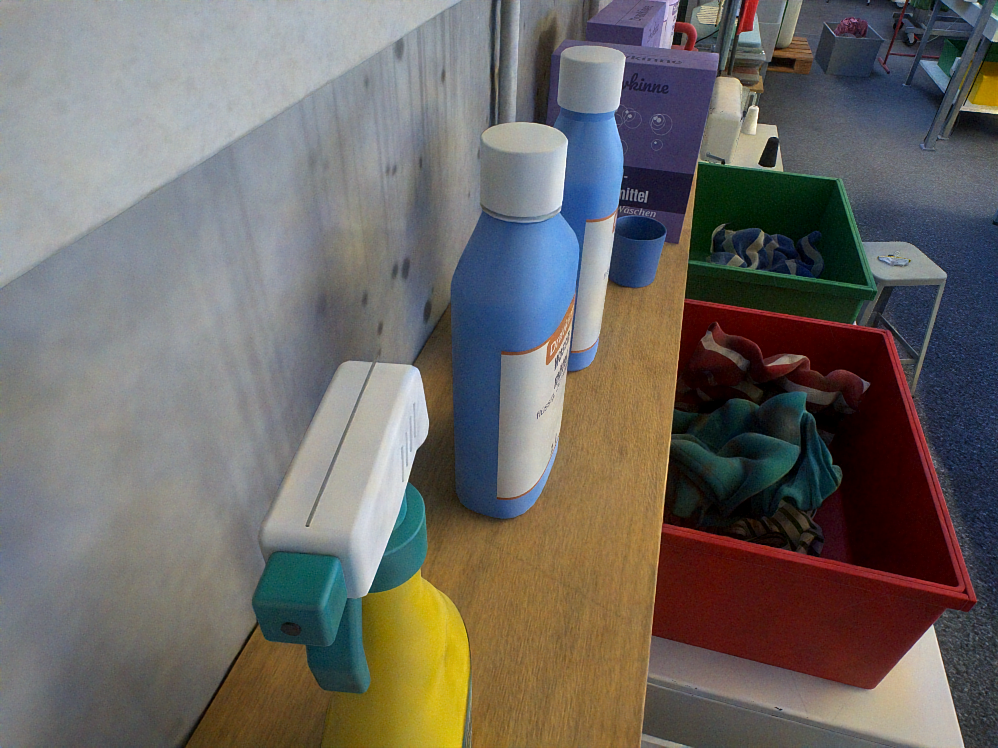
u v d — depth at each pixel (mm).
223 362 339
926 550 810
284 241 375
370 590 205
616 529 485
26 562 244
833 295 1226
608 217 528
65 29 170
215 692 391
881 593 752
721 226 1560
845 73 6187
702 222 1712
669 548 799
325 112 392
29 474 238
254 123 254
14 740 254
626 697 391
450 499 503
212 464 346
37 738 264
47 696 266
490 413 422
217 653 385
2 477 228
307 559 145
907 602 750
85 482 264
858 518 1034
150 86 201
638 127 748
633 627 426
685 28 1380
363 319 502
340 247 443
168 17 203
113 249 257
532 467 462
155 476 305
